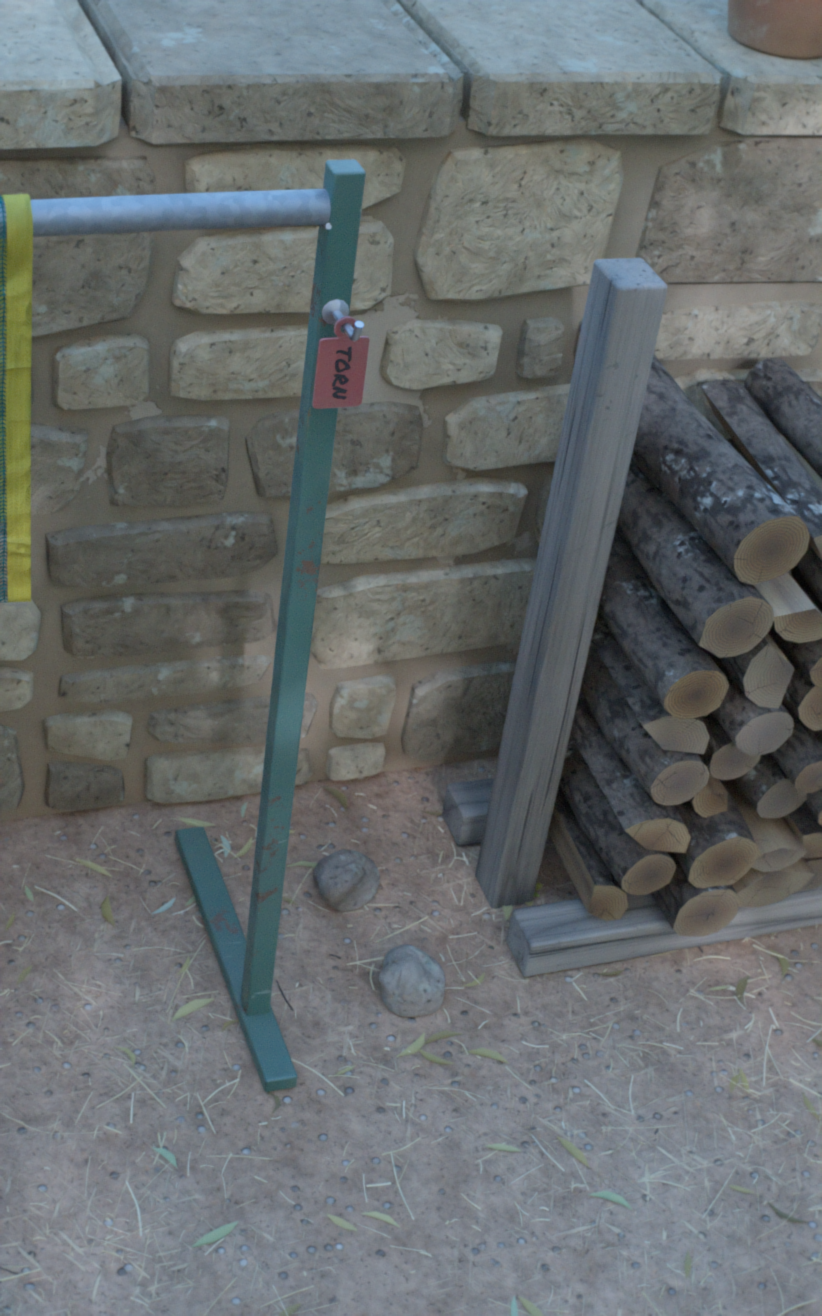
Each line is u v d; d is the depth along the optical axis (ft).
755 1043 8.067
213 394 7.523
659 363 7.768
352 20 7.364
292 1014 7.909
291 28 7.203
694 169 7.595
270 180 7.020
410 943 8.309
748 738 7.549
